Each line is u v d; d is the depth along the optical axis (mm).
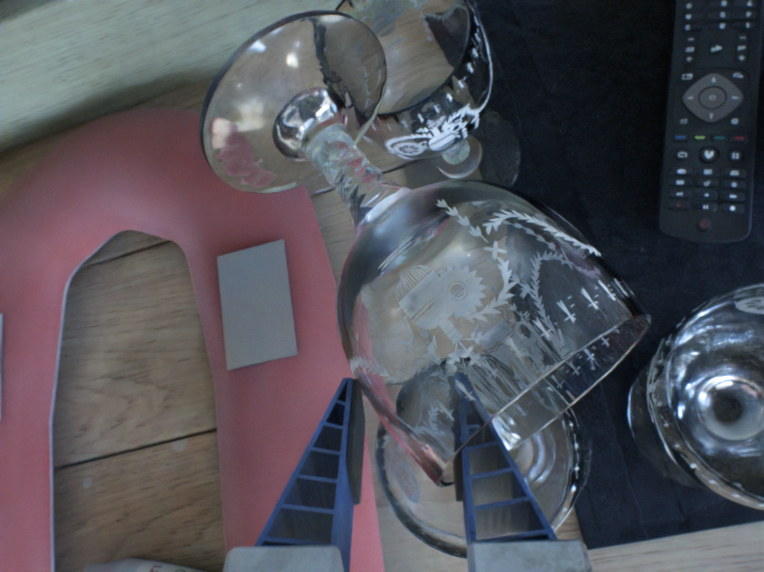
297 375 408
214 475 452
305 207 452
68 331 517
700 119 391
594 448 384
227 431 418
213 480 451
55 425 498
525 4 470
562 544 142
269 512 391
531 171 437
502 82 459
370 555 380
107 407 489
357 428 186
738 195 374
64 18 452
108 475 475
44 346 483
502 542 144
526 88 453
